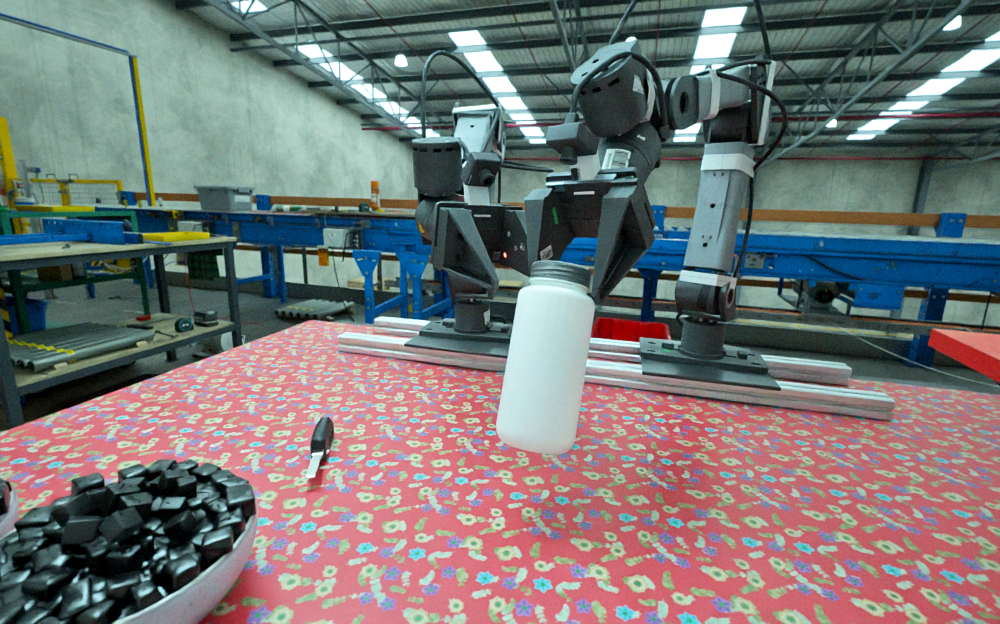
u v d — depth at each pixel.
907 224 2.876
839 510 0.441
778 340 3.265
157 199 4.723
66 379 1.768
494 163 0.502
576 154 0.411
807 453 0.542
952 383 2.686
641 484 0.473
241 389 0.678
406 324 0.954
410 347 0.812
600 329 2.791
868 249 2.358
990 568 0.373
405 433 0.564
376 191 3.625
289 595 0.331
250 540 0.317
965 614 0.330
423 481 0.469
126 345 1.993
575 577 0.354
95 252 1.812
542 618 0.318
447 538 0.391
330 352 0.849
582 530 0.404
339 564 0.360
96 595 0.255
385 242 3.231
